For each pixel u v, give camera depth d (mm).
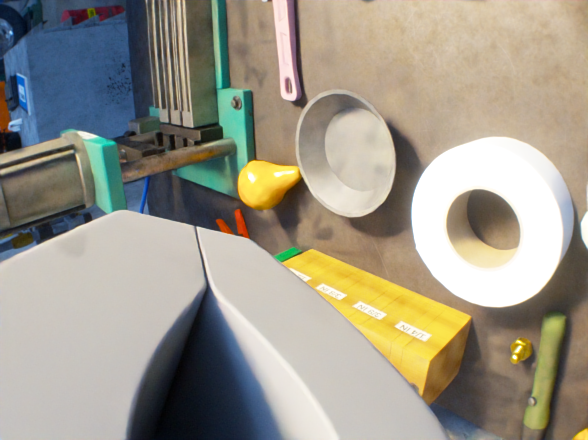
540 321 395
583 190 327
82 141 553
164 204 973
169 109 684
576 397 378
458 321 453
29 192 502
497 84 359
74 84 1349
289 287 68
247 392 54
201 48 613
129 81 1496
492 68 357
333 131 514
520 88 343
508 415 454
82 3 3265
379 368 53
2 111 2022
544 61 317
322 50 501
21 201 497
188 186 858
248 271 69
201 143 637
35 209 520
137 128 789
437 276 419
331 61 497
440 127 421
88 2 3149
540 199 315
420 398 50
